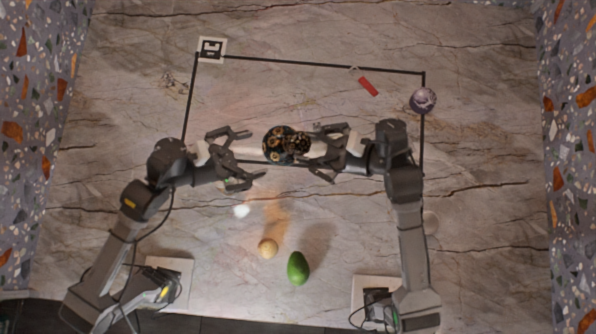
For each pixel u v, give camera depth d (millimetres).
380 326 1181
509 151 1331
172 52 1413
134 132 1341
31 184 1202
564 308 1154
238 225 1268
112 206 1281
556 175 1250
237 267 1237
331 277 1231
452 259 1246
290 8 1457
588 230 1085
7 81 1067
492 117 1359
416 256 746
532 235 1264
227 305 1210
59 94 1302
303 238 1259
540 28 1404
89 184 1298
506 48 1423
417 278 752
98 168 1311
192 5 1459
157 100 1369
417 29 1439
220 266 1238
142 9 1454
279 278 1230
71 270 1232
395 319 803
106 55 1409
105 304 779
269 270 1236
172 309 1207
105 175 1305
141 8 1455
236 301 1213
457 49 1420
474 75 1396
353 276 1216
